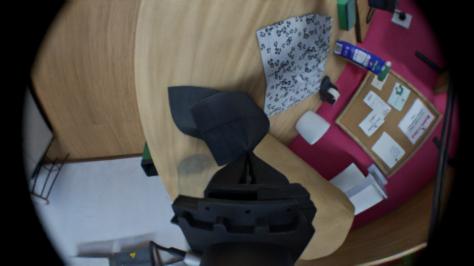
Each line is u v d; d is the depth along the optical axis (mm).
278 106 302
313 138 404
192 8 80
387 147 231
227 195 57
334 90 315
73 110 340
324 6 119
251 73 190
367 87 282
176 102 154
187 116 162
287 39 161
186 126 184
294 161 284
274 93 255
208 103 123
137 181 856
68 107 289
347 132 382
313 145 542
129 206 645
